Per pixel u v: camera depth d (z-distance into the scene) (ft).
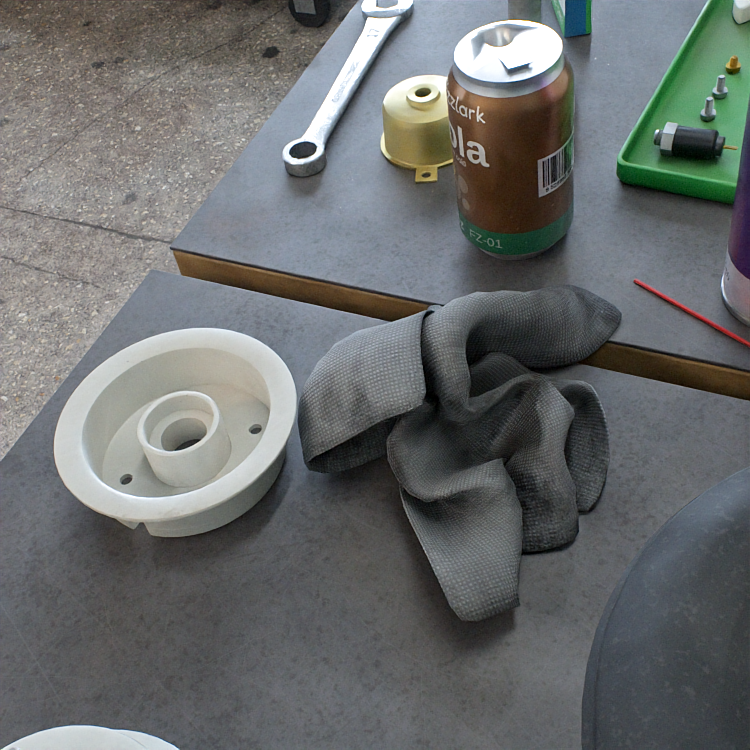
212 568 1.720
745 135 1.713
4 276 6.784
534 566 1.648
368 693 1.548
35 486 1.879
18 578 1.757
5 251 6.946
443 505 1.717
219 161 7.296
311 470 1.787
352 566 1.689
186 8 8.677
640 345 1.913
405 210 2.238
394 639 1.598
